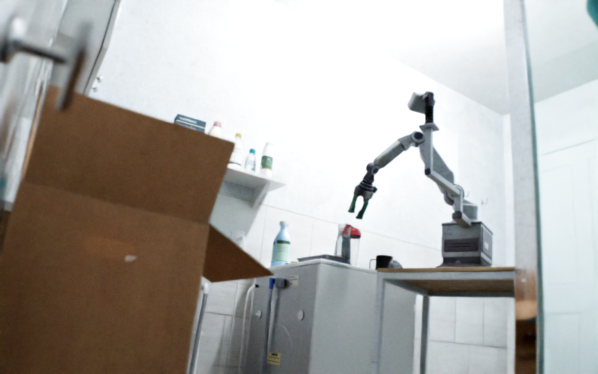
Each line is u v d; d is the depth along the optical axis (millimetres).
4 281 727
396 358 2073
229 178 2495
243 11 2825
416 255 3146
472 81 3570
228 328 2378
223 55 2691
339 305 1974
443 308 3179
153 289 850
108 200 839
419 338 3015
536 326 931
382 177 3133
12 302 727
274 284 2261
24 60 651
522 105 1091
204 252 916
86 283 793
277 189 2698
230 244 965
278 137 2772
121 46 2385
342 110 3070
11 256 740
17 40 424
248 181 2510
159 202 878
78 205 812
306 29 3054
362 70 3239
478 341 3298
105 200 837
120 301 817
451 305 3224
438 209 3352
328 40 3134
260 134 2713
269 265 2569
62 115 767
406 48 3279
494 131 3905
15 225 752
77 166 801
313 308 1935
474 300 3356
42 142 766
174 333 854
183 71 2540
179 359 849
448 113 3630
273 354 2111
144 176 852
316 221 2785
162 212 886
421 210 3261
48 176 786
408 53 3332
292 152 2802
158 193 872
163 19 2539
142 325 828
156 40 2493
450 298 3232
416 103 1759
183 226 904
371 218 3013
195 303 886
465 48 3195
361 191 2115
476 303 3361
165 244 878
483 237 1855
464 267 1671
